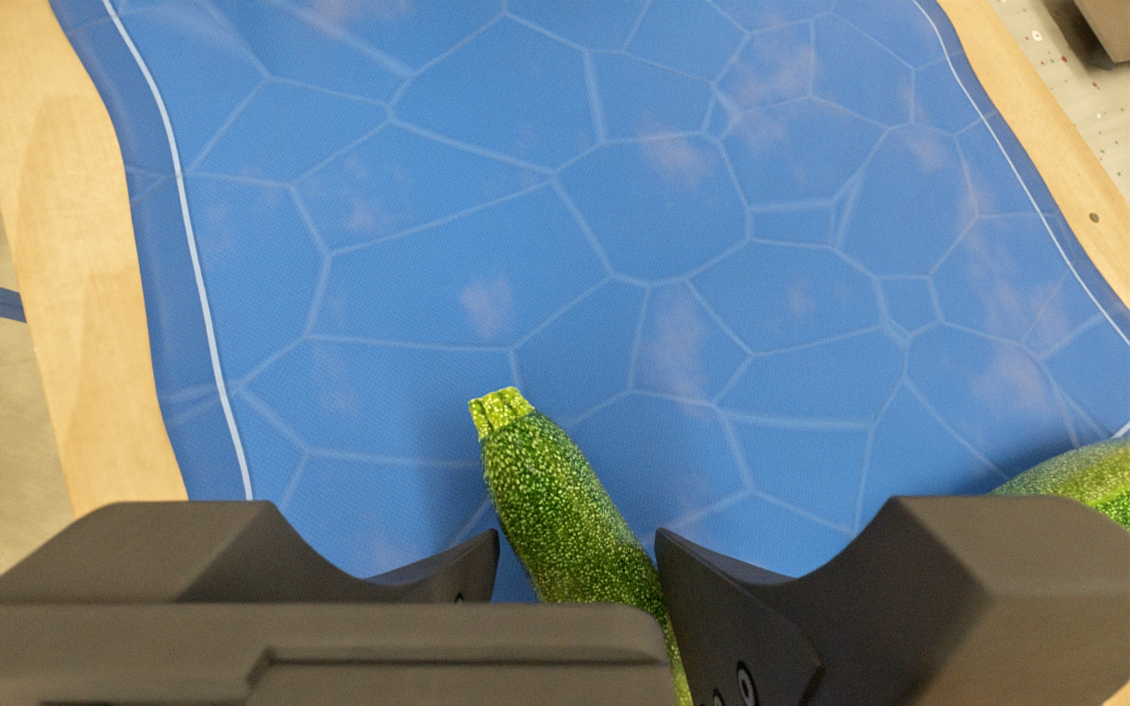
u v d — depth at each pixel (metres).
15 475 0.827
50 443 0.849
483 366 0.174
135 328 0.158
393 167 0.190
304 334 0.162
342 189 0.183
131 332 0.157
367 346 0.165
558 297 0.186
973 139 0.256
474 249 0.186
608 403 0.181
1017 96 0.276
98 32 0.178
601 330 0.188
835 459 0.192
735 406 0.190
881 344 0.209
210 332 0.157
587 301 0.188
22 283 0.155
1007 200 0.251
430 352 0.170
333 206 0.180
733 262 0.204
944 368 0.215
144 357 0.156
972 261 0.236
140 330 0.158
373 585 0.062
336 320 0.166
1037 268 0.243
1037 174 0.260
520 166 0.201
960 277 0.232
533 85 0.213
